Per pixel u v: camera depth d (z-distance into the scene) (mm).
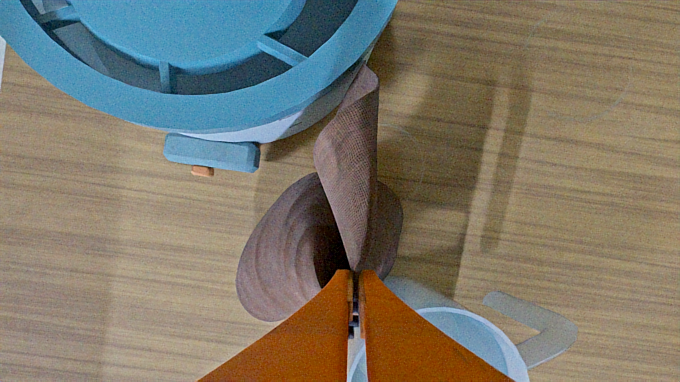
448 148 277
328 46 169
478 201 279
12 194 268
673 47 281
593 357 285
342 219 107
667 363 287
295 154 274
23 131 267
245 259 227
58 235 270
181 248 273
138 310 273
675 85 282
